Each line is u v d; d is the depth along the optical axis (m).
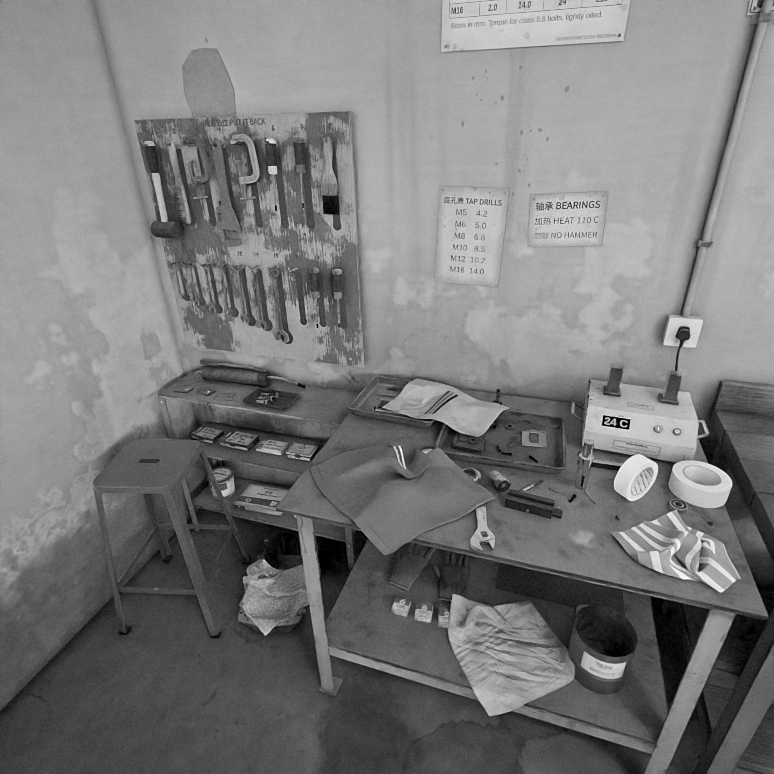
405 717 1.538
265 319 1.889
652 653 1.446
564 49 1.264
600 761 1.419
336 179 1.562
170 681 1.659
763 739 1.290
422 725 1.517
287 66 1.492
